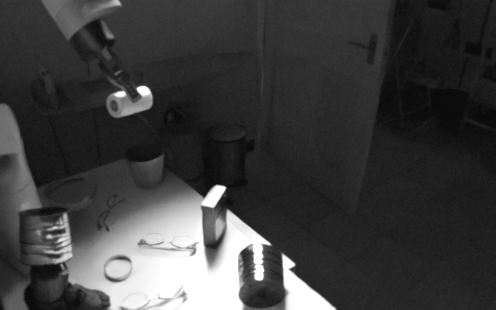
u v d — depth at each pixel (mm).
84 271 757
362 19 1799
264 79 2677
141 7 1923
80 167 2084
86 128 2014
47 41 1694
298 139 2539
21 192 685
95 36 642
